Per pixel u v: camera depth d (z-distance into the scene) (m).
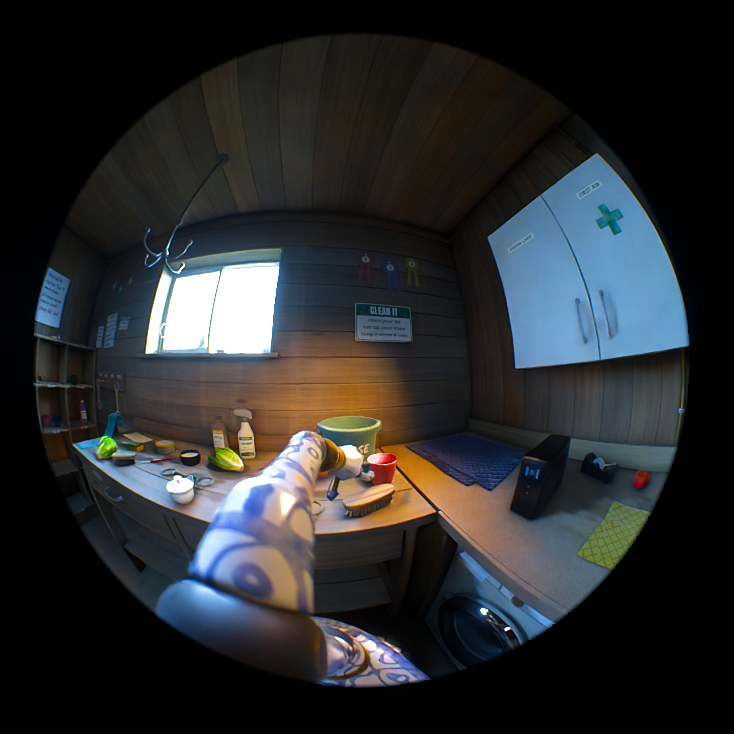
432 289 1.159
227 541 0.055
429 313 1.131
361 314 1.029
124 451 0.348
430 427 1.056
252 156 0.513
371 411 0.992
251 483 0.108
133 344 0.690
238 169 0.566
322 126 0.425
